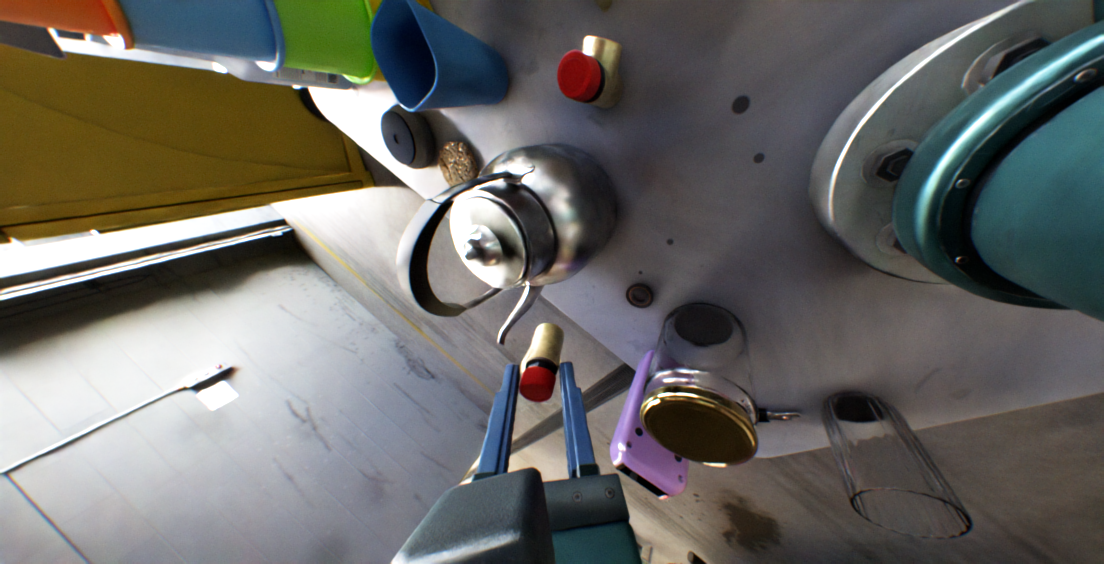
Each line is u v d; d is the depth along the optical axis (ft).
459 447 8.356
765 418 1.022
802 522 4.799
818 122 0.575
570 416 0.541
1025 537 3.075
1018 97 0.275
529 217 0.599
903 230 0.399
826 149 0.550
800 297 0.773
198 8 0.476
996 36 0.348
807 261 0.719
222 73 3.391
